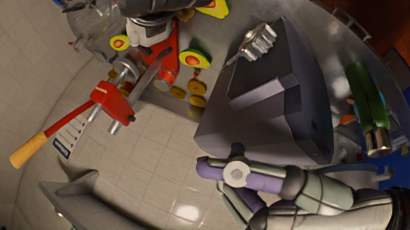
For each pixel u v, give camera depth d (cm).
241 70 23.5
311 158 14.5
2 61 22.7
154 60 51.6
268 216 5.5
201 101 67.2
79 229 25.0
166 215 51.5
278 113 13.3
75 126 65.3
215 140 26.5
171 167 61.6
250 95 17.8
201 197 56.4
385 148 9.0
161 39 21.9
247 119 18.2
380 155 10.6
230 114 23.6
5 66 25.5
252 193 7.4
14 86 34.9
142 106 74.4
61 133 62.2
